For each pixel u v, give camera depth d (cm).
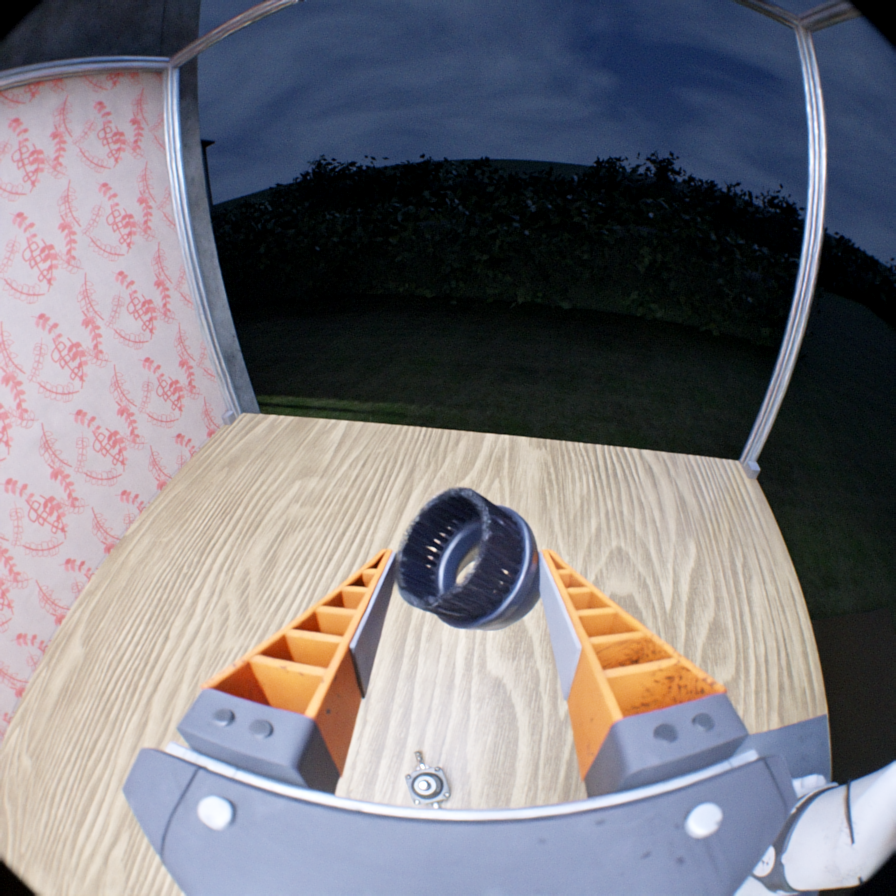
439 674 41.1
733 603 42.5
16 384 31.7
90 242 39.9
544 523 59.7
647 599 46.3
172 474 73.3
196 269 68.0
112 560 53.2
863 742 41.9
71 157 26.5
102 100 24.9
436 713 36.9
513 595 10.9
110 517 55.4
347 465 74.0
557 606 9.7
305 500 66.6
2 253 21.6
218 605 48.3
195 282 68.3
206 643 42.8
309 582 52.5
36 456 37.4
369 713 36.9
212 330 77.8
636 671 6.2
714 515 56.7
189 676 38.1
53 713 24.9
